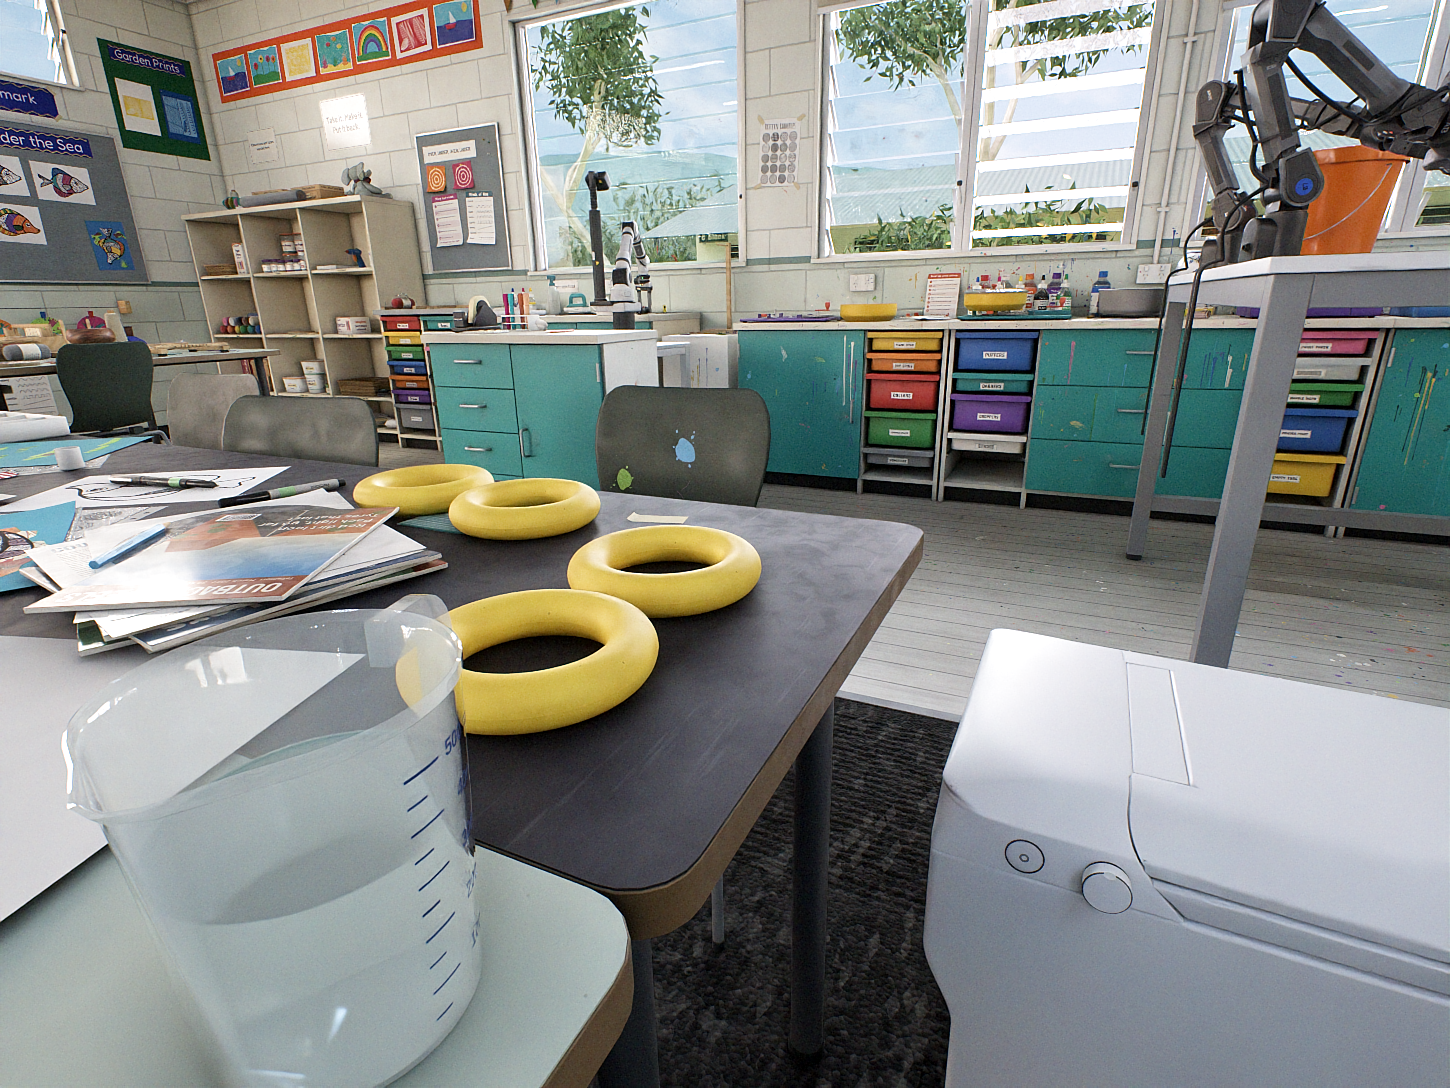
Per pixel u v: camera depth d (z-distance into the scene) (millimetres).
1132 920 545
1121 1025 578
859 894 1103
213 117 5232
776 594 555
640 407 1294
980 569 2408
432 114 4430
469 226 4533
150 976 246
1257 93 1248
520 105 4195
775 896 1102
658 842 302
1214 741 637
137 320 4984
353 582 558
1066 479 2957
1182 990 544
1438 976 465
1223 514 1134
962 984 636
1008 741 639
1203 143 1765
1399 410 2449
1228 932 521
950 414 3137
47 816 318
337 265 4694
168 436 5233
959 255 3390
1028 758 616
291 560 578
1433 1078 484
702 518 755
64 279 4593
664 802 326
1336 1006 498
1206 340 2623
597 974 243
